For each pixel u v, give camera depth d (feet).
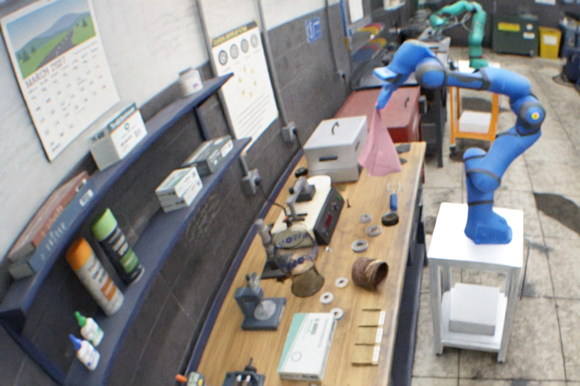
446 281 7.479
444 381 7.195
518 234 5.621
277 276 4.652
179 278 3.630
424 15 10.128
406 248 4.817
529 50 19.119
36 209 1.446
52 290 1.798
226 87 3.618
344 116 7.231
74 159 1.706
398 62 3.429
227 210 4.434
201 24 2.521
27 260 1.186
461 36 20.446
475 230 5.373
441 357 7.464
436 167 11.048
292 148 6.087
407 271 7.770
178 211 2.907
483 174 4.451
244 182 4.654
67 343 2.031
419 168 5.858
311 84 6.254
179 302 3.678
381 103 3.742
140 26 1.687
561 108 14.064
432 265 5.575
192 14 2.320
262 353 4.083
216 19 2.787
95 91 1.587
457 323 6.916
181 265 3.637
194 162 3.070
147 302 3.116
